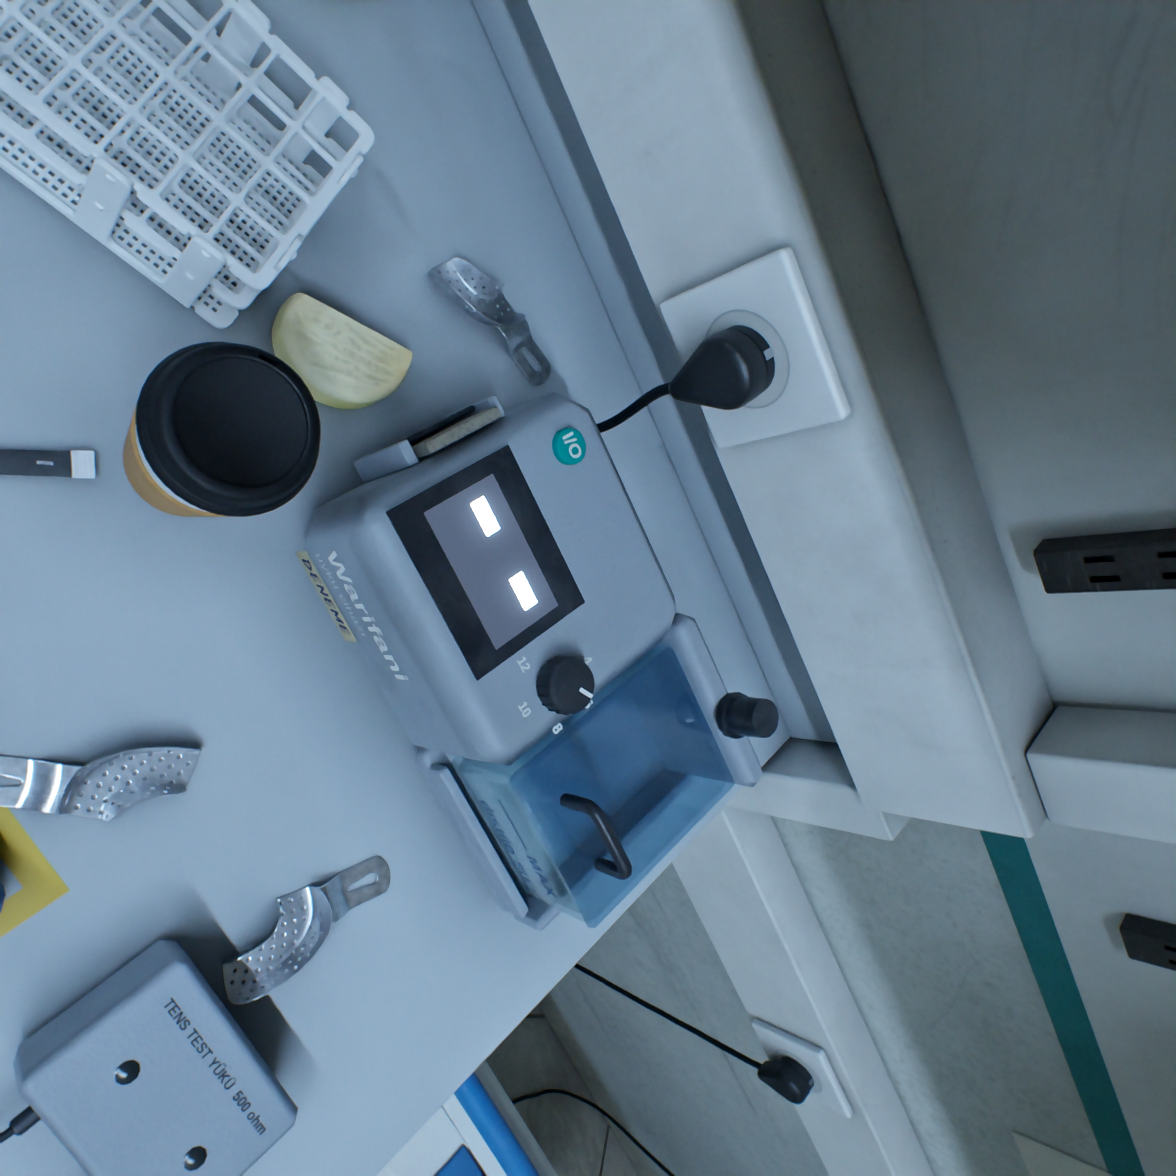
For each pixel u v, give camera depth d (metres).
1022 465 0.439
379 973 0.454
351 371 0.438
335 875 0.443
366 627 0.409
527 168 0.534
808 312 0.396
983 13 0.355
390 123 0.479
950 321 0.428
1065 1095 0.669
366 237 0.468
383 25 0.479
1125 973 0.564
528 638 0.405
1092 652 0.465
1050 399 0.414
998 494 0.456
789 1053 0.827
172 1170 0.356
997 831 0.487
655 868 0.572
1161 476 0.397
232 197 0.366
